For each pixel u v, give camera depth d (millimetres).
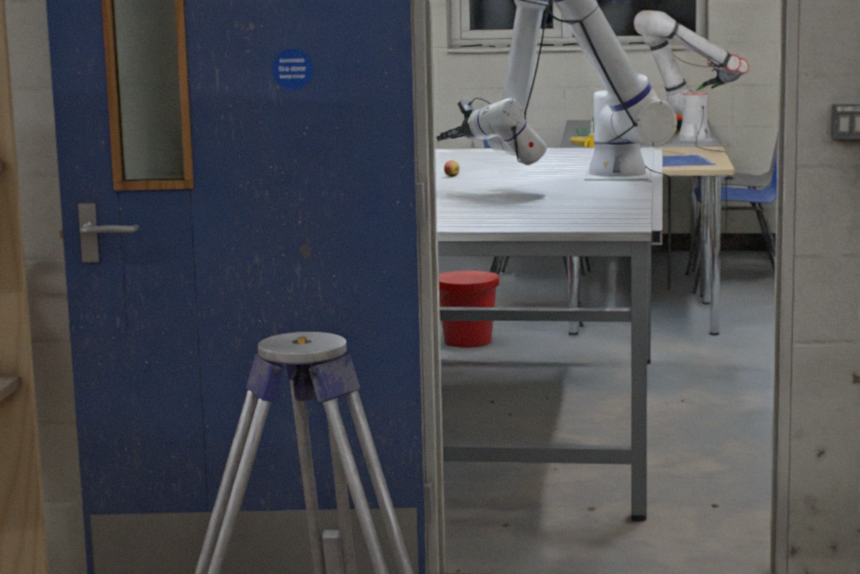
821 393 4204
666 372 6526
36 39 4233
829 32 4014
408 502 4275
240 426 2764
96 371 4204
